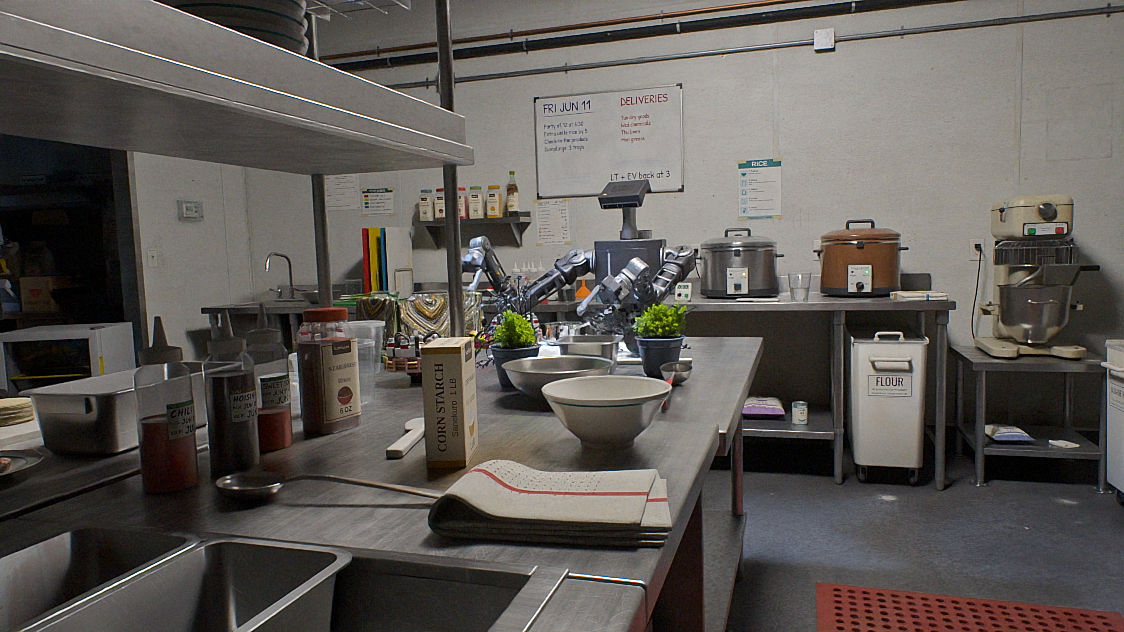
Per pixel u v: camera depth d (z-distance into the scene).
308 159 1.169
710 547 2.385
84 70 0.580
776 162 4.342
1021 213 3.519
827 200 4.282
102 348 3.915
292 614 0.648
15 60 0.542
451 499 0.838
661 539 0.736
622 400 1.028
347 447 1.150
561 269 3.229
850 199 4.245
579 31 4.614
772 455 4.256
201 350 5.054
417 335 1.887
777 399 4.130
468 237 4.969
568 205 4.743
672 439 1.136
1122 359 3.126
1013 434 3.671
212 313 4.706
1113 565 2.713
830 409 4.316
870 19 4.126
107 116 0.778
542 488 0.855
